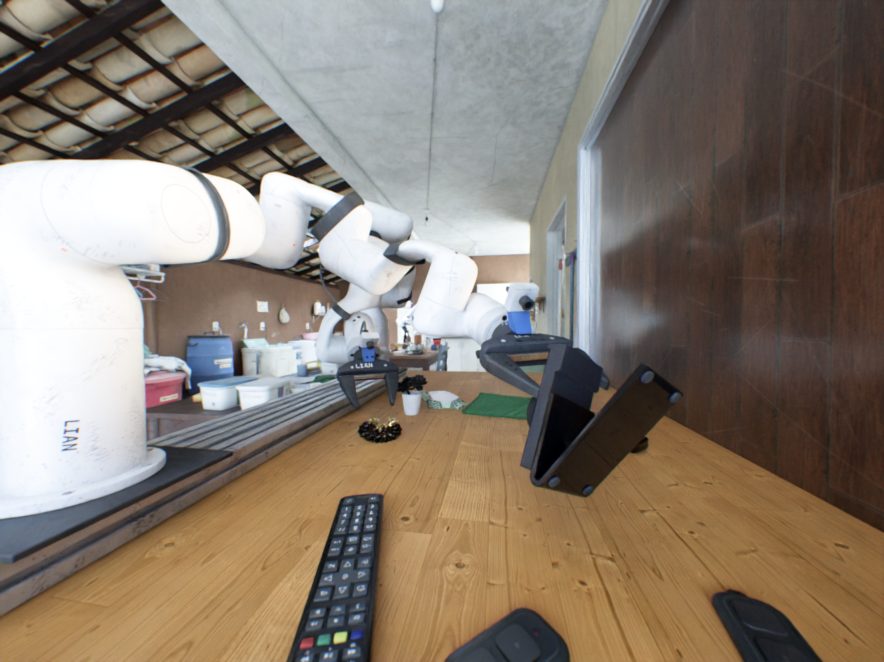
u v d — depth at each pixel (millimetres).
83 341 280
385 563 260
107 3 1632
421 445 517
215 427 497
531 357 382
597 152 1133
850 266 323
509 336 398
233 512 333
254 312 4825
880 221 298
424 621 209
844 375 329
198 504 348
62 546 243
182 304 3710
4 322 260
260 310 4947
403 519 319
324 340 737
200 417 1144
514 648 183
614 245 970
